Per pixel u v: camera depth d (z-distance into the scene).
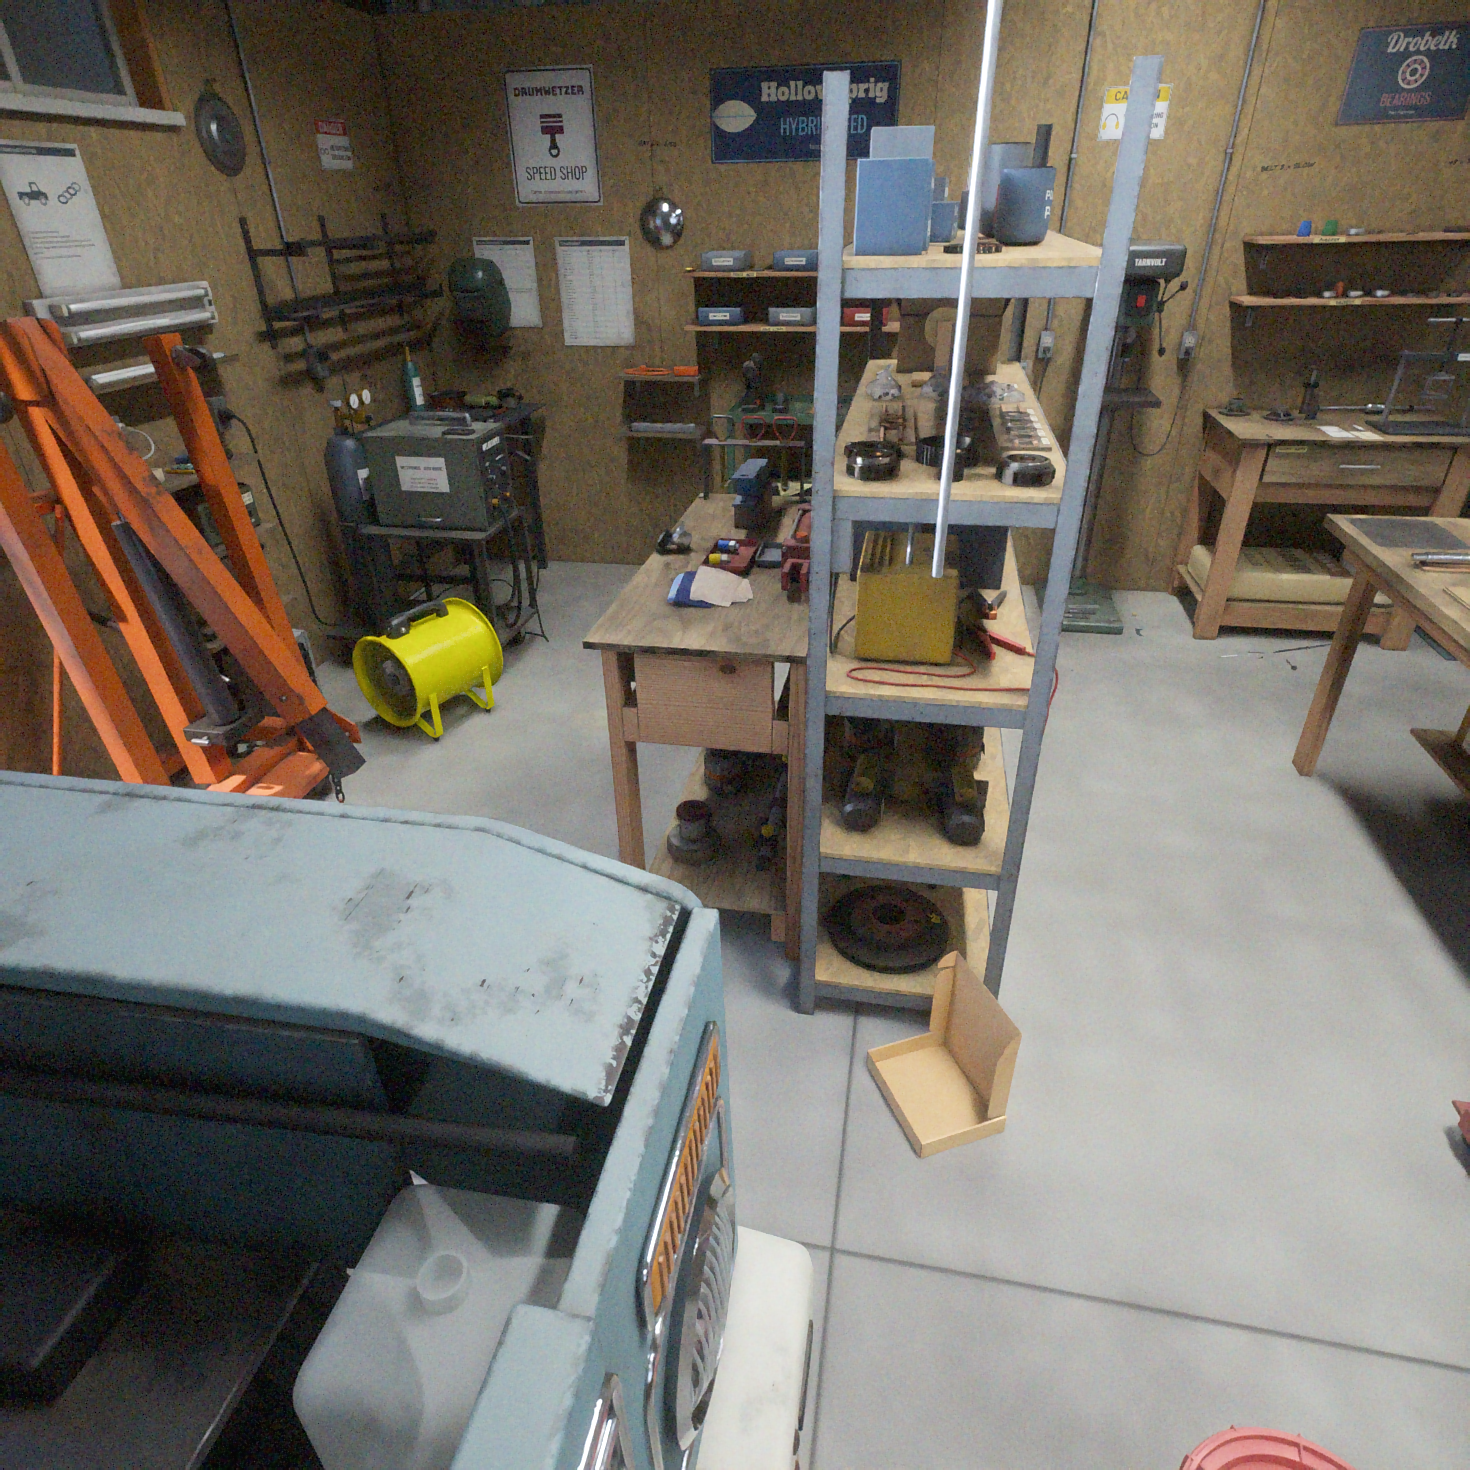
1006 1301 1.689
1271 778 3.162
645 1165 0.628
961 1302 1.689
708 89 3.967
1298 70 3.584
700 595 2.218
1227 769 3.214
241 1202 0.800
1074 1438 1.507
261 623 2.653
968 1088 2.085
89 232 2.800
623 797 2.285
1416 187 3.688
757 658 1.994
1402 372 3.659
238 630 2.608
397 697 3.546
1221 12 3.544
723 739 2.147
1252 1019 2.250
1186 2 3.549
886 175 1.471
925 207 1.602
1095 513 4.320
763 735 2.121
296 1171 0.759
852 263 1.459
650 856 2.838
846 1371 1.594
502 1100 1.031
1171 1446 1.497
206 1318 0.791
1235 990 2.331
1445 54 3.487
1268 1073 2.113
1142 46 3.633
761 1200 1.862
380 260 4.263
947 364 2.450
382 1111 0.701
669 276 4.354
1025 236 1.674
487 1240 1.177
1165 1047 2.179
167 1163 0.791
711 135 4.045
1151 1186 1.879
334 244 3.613
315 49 3.731
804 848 2.032
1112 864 2.771
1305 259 3.865
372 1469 1.087
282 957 0.704
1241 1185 1.879
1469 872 2.718
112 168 2.867
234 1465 0.959
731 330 4.210
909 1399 1.556
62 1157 0.818
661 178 4.163
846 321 4.114
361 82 4.034
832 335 1.512
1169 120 3.727
